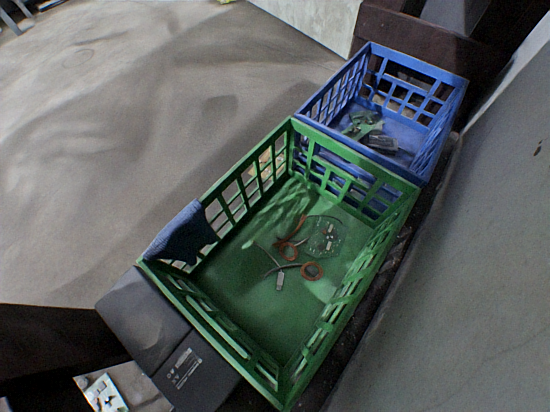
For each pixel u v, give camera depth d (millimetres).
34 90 917
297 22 1031
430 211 555
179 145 719
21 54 1104
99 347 320
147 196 631
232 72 903
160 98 838
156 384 306
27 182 667
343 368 431
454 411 164
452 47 523
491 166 374
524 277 183
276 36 1041
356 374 370
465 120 743
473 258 276
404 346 298
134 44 1058
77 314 344
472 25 549
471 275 260
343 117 752
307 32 1016
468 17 542
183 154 701
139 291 370
